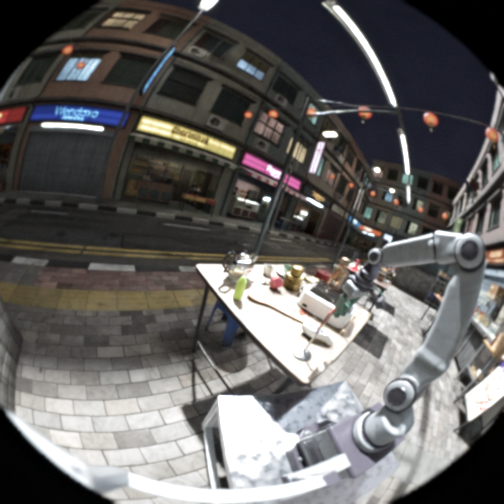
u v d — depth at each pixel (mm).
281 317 632
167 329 1171
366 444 106
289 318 638
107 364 630
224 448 205
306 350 460
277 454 198
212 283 733
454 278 151
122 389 535
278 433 275
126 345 850
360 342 1625
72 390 313
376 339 1722
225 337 1186
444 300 160
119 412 387
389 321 2316
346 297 413
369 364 1242
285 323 599
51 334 506
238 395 800
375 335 1821
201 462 283
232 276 802
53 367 335
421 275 4652
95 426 215
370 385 952
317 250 7536
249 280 878
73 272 1175
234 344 1264
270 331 532
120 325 982
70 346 556
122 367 675
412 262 259
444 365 105
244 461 168
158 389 656
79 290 1036
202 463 278
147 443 289
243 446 219
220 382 868
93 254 1643
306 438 205
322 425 278
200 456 320
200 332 1279
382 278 1801
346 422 189
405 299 4001
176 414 541
